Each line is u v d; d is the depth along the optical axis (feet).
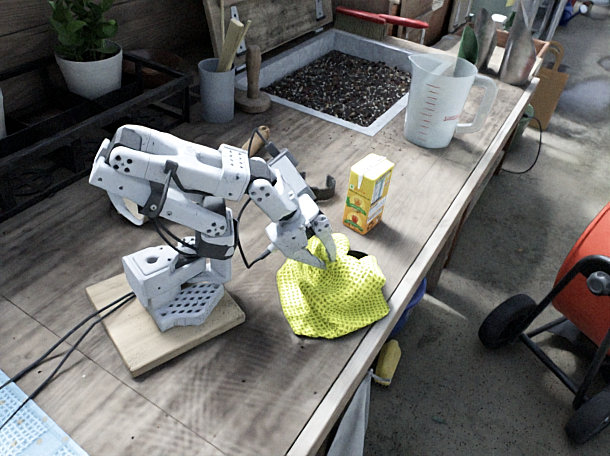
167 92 2.821
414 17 5.076
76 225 2.303
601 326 4.158
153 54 3.700
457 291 5.843
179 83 2.877
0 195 2.268
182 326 1.846
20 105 3.094
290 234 1.793
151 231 2.314
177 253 1.807
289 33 4.167
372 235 2.424
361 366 1.841
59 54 2.996
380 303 2.062
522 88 4.026
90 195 2.484
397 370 4.926
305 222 1.782
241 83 3.702
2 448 1.480
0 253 2.123
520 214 7.149
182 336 1.812
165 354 1.751
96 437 1.546
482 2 7.312
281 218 1.803
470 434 4.455
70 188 2.515
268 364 1.809
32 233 2.236
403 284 2.187
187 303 1.860
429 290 5.796
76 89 2.986
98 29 3.005
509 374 4.991
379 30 4.674
